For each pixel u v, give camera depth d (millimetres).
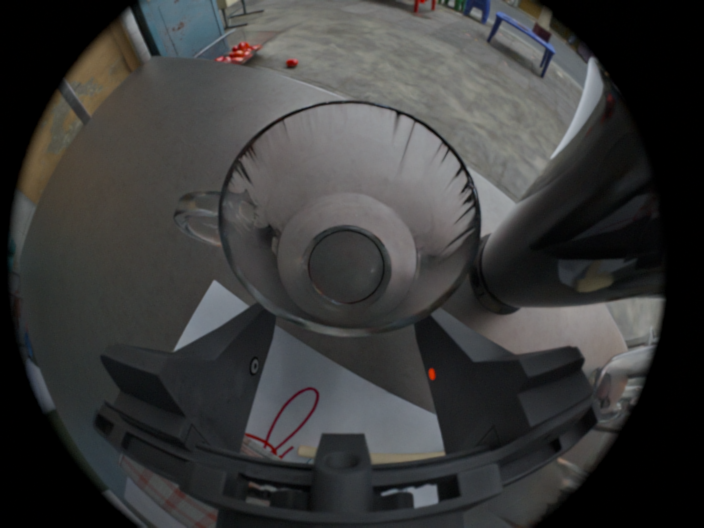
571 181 54
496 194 172
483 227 165
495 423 52
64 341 140
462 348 76
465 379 73
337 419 135
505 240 109
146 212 172
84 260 163
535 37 1020
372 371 143
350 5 1618
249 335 95
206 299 153
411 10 1626
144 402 53
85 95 660
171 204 173
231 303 153
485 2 1330
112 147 199
